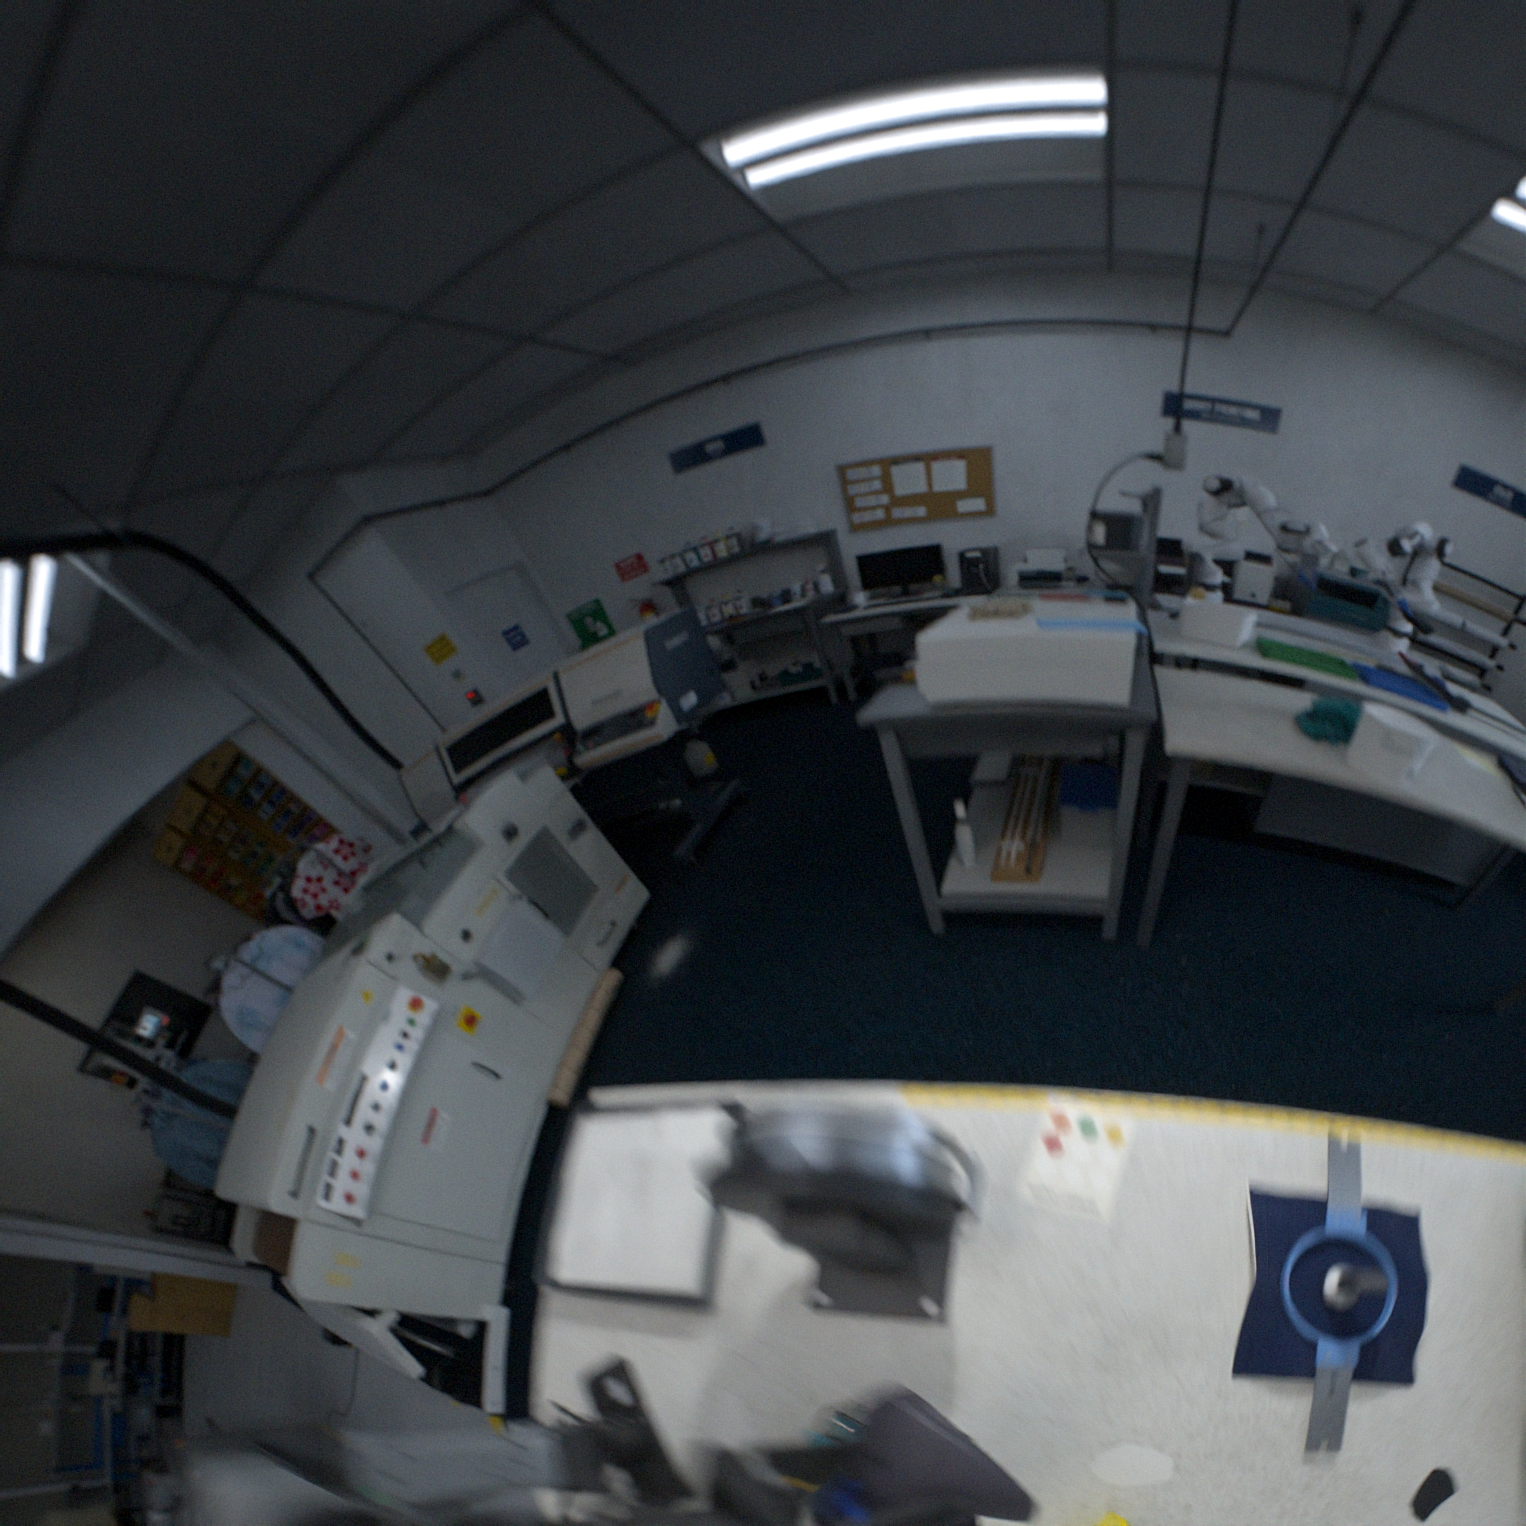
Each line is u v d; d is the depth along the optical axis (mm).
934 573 1393
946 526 1071
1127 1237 527
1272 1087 1549
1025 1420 488
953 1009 1599
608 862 1354
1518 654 1228
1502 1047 1617
